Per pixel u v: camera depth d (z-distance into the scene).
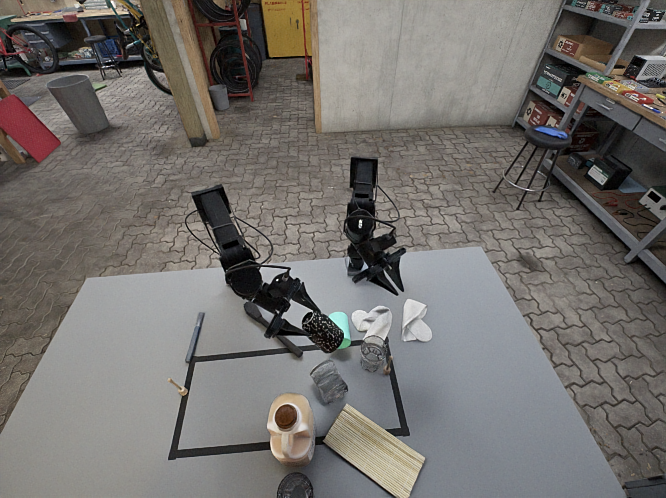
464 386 0.894
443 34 2.996
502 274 2.137
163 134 3.694
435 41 3.037
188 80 3.104
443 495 0.717
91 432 0.813
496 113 3.656
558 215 2.569
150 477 0.744
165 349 0.982
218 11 3.928
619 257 2.229
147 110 4.220
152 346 0.989
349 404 0.864
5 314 1.926
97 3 5.224
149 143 3.532
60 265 2.220
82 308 1.092
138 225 2.523
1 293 2.043
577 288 2.037
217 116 4.034
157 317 1.065
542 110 3.305
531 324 1.860
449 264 1.225
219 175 3.035
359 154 3.295
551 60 3.251
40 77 5.440
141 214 2.623
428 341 0.996
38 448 0.784
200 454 0.779
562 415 0.834
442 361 0.948
